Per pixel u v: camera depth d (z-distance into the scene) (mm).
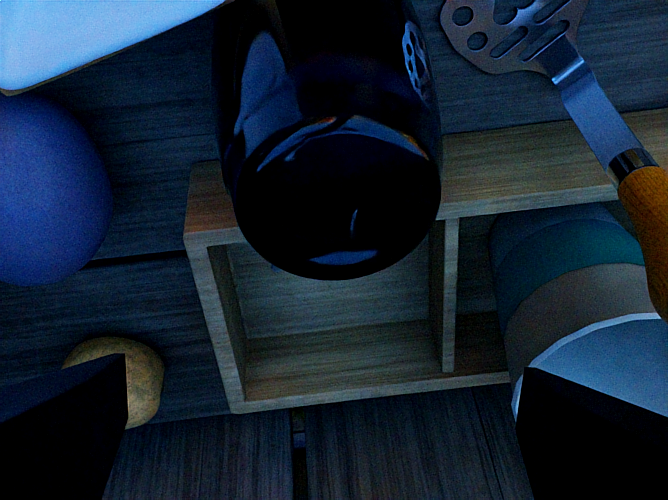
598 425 78
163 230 349
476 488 406
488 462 417
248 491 415
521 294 301
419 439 431
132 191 333
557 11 295
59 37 242
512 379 293
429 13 292
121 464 435
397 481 412
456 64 307
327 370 368
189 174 330
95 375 86
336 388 359
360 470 419
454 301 330
